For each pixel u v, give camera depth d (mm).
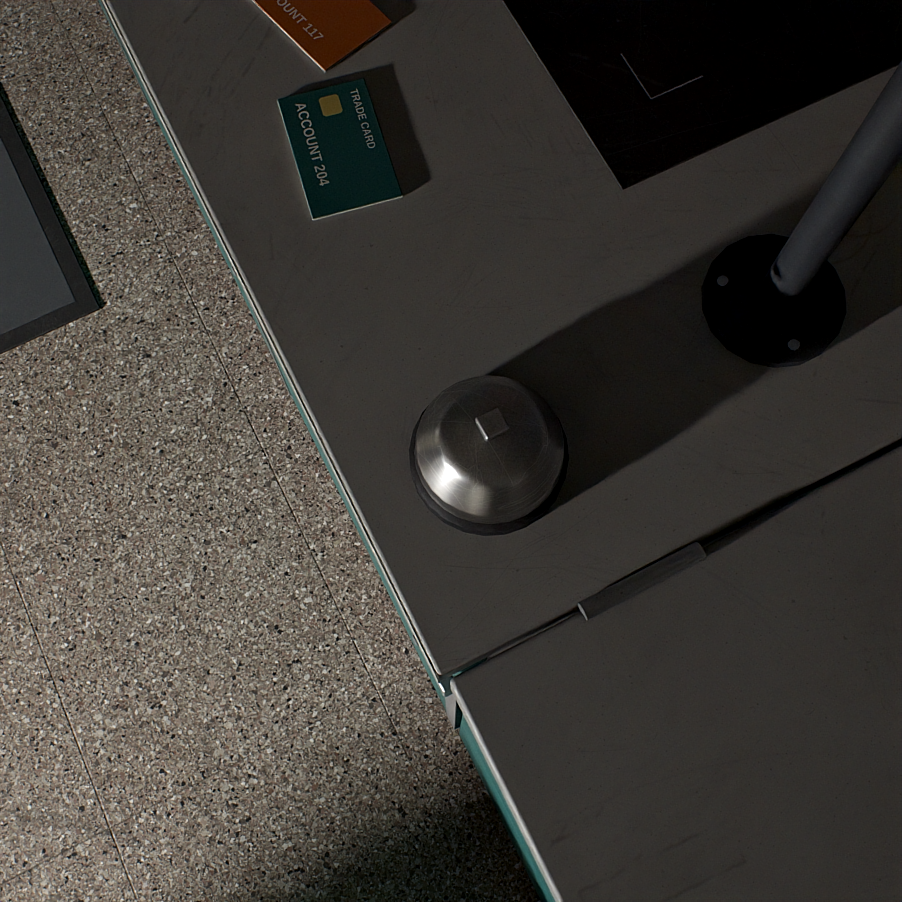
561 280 574
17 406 1553
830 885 479
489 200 589
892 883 479
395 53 620
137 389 1564
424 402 551
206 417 1551
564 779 492
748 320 556
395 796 1387
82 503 1508
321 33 621
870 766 495
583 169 596
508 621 515
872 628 516
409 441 544
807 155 600
